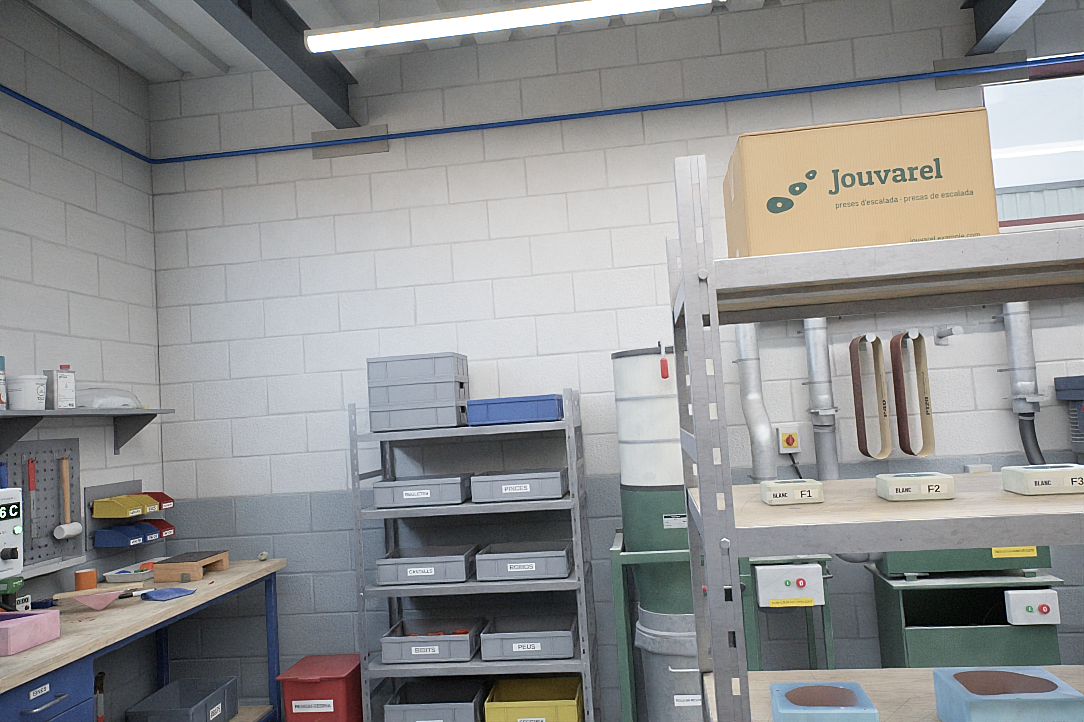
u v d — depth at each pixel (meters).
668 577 3.210
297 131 4.090
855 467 3.662
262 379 4.041
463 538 3.870
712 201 3.808
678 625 3.204
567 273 3.879
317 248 4.043
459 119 3.986
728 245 1.208
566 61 3.934
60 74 3.570
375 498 3.534
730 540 0.871
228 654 3.985
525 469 3.748
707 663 1.298
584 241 3.874
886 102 3.732
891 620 3.267
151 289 4.102
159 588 3.305
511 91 3.960
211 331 4.089
